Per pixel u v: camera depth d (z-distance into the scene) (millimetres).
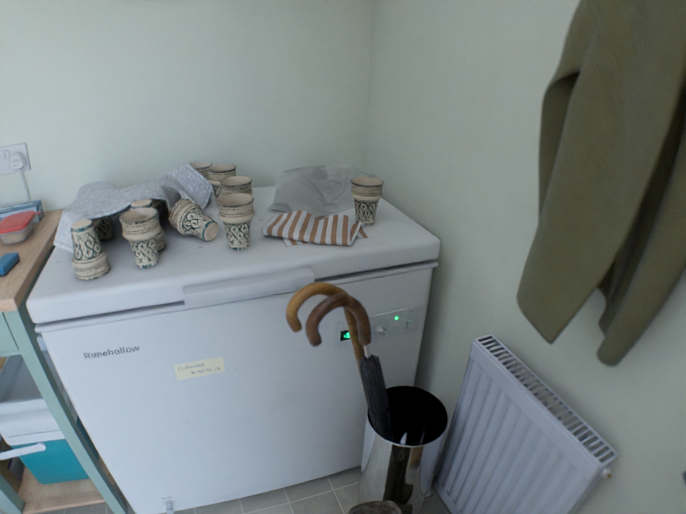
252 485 1126
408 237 954
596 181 479
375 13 1179
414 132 1105
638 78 377
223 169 1094
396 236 957
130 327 760
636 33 369
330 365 1008
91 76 980
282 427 1050
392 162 1253
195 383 881
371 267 912
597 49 428
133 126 1098
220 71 1124
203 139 1200
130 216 766
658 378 520
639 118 382
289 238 908
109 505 1010
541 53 643
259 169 1313
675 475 488
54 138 1011
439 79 951
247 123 1229
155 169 1183
